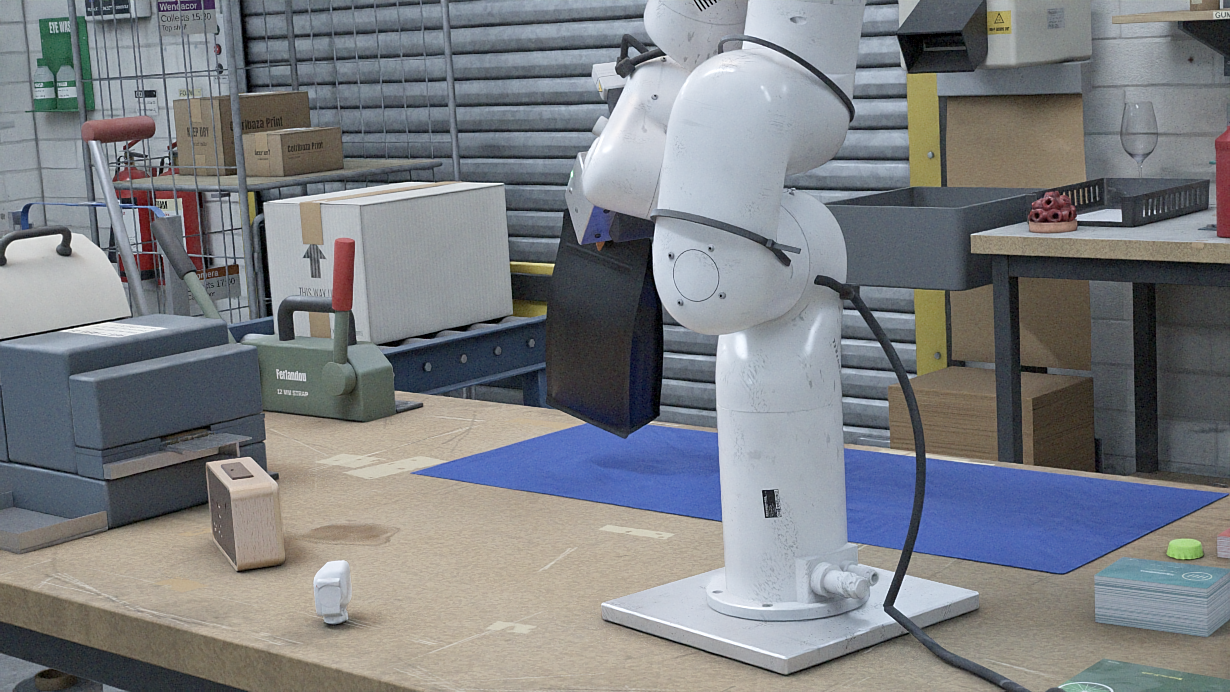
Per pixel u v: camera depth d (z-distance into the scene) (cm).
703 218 140.9
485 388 623.8
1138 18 438.1
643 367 203.4
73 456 199.7
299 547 186.8
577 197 190.6
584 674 146.2
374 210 312.1
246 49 673.1
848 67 146.3
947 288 426.5
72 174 762.5
